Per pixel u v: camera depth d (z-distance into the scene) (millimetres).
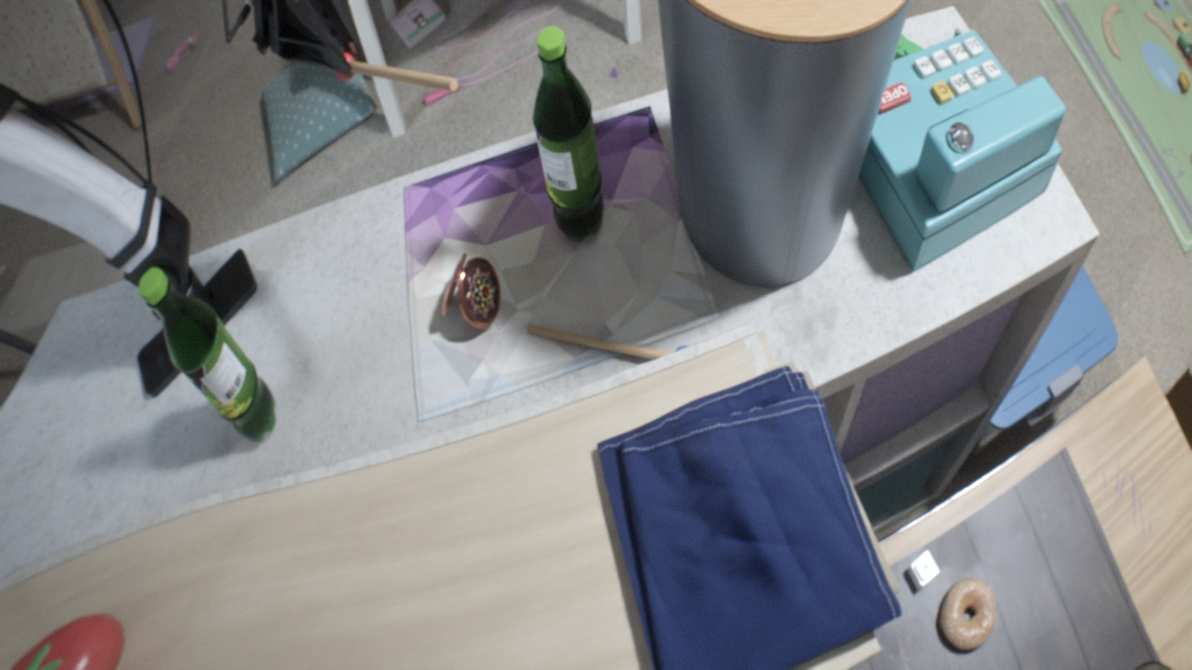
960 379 1017
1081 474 900
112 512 548
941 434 1040
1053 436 940
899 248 780
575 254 768
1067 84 2088
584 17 2210
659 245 777
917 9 2267
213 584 331
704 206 698
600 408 427
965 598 788
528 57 2095
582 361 695
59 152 485
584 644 343
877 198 804
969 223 758
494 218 793
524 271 754
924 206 728
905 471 1155
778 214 658
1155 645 735
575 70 2071
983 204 747
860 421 911
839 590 353
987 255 775
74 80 1797
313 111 1838
